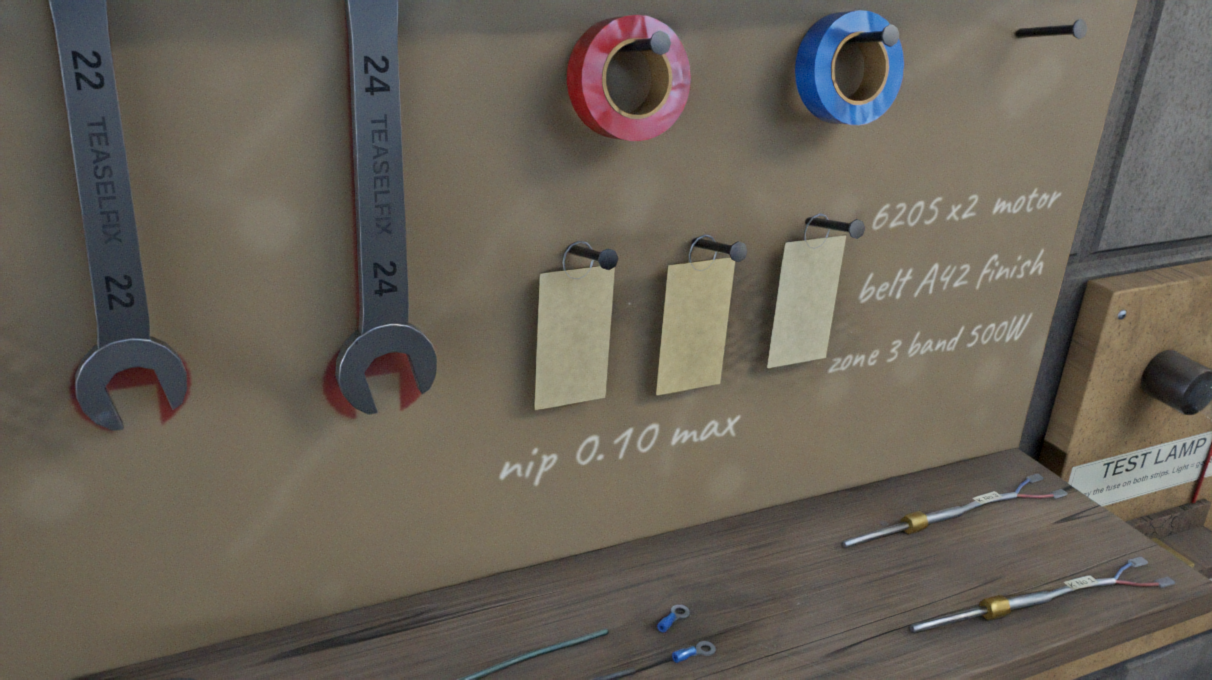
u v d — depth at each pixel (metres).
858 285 0.724
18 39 0.455
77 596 0.571
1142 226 0.855
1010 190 0.750
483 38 0.542
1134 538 0.769
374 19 0.503
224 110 0.502
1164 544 0.976
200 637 0.614
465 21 0.534
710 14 0.592
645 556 0.713
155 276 0.520
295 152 0.524
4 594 0.553
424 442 0.625
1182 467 0.970
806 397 0.747
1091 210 0.829
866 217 0.702
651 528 0.734
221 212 0.521
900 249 0.728
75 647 0.582
